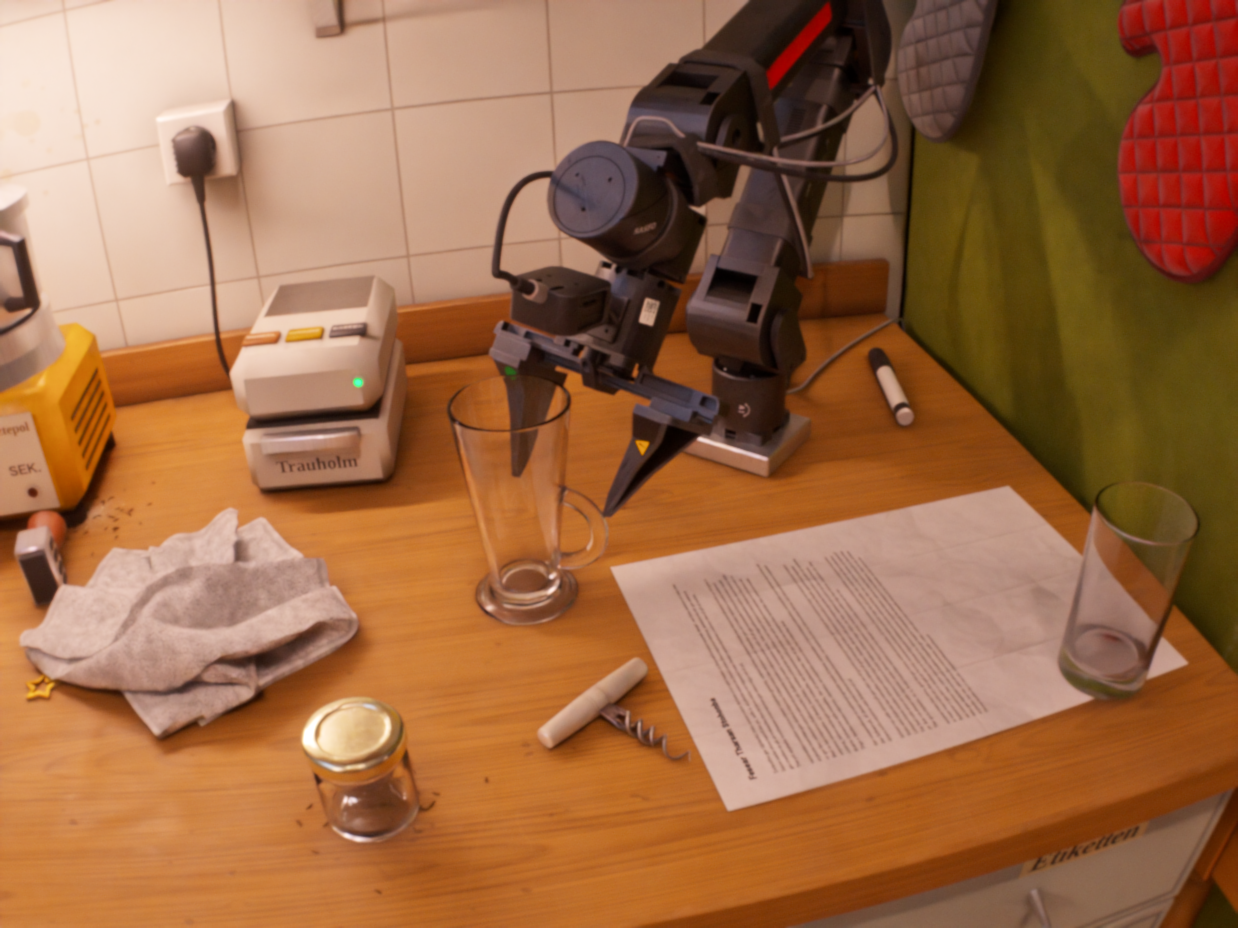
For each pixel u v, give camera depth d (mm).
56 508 807
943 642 665
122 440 950
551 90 955
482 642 688
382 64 911
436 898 512
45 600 724
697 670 656
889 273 1123
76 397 819
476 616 712
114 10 826
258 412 807
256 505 842
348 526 811
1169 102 572
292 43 882
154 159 909
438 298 1043
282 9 864
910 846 526
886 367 974
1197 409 667
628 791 573
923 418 923
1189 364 669
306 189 958
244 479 878
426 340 1046
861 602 705
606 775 584
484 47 921
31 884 506
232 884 517
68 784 575
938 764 575
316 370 794
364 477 846
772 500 819
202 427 964
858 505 808
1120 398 762
